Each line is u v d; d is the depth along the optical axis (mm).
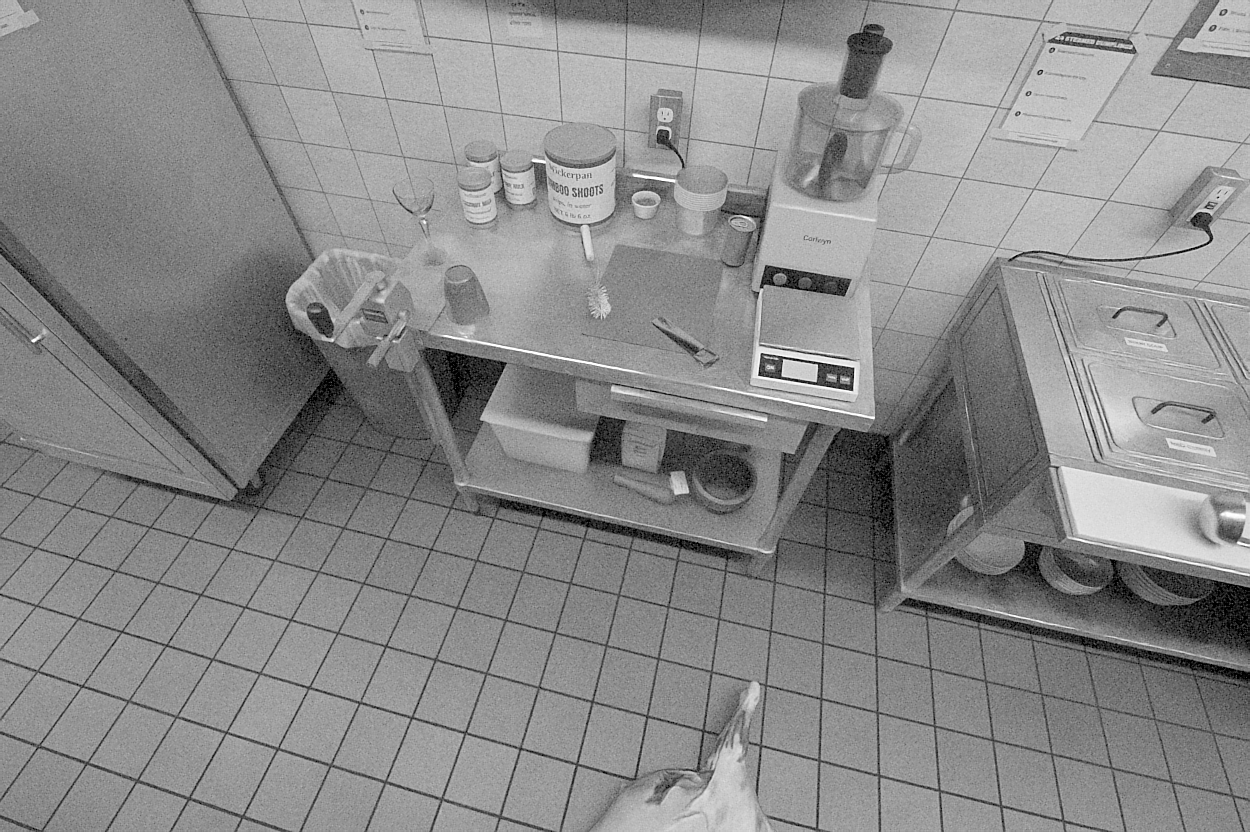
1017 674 1609
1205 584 1461
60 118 1082
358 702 1532
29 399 1462
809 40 1096
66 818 1355
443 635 1644
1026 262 1330
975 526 1255
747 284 1227
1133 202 1180
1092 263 1302
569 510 1665
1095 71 1023
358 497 1907
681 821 1225
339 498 1903
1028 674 1609
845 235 1082
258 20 1310
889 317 1552
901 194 1285
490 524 1858
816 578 1771
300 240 1778
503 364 2100
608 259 1268
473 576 1752
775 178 1136
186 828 1352
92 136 1144
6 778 1399
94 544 1783
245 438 1717
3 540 1782
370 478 1952
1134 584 1495
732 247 1222
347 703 1530
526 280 1219
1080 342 1157
